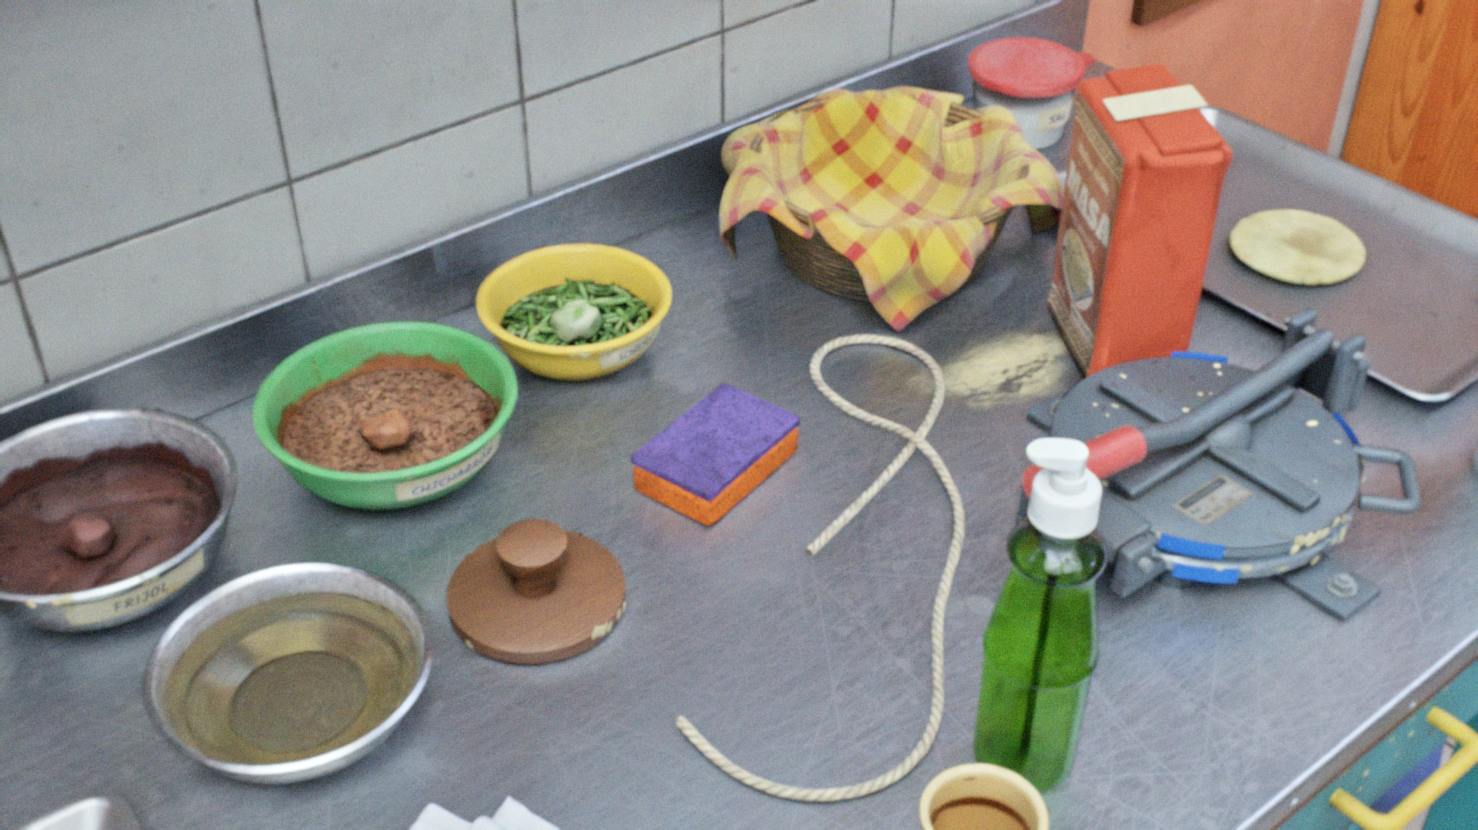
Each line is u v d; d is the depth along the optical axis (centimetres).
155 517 104.7
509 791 92.8
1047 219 137.8
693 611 104.1
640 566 107.4
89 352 114.9
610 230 137.0
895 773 93.0
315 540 109.3
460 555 108.2
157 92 108.8
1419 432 118.5
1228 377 115.1
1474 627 103.0
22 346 111.4
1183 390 113.9
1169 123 112.2
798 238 129.3
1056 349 126.6
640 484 112.3
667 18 134.1
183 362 116.4
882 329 128.7
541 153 132.4
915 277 124.7
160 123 110.0
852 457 116.2
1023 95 146.5
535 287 127.9
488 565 105.1
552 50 128.1
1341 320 129.5
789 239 130.7
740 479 111.0
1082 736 96.0
